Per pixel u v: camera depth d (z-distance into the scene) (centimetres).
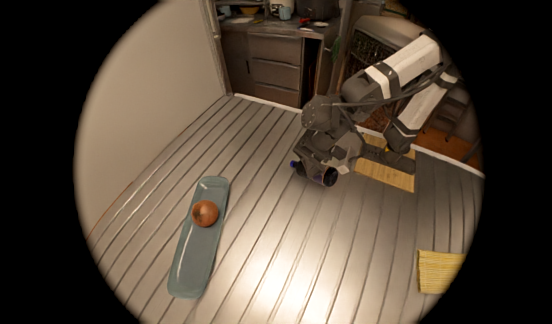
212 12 122.0
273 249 47.2
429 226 48.6
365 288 40.8
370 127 166.6
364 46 138.6
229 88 176.4
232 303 39.9
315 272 43.7
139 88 52.3
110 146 50.1
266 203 55.1
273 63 151.6
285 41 134.6
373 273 42.6
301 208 53.8
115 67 42.6
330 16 134.5
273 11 146.2
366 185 59.0
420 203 53.0
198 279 42.7
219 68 78.6
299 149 46.4
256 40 143.5
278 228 50.5
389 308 37.6
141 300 39.3
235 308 39.3
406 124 46.4
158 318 37.1
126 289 40.4
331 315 37.9
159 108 61.8
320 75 151.0
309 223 51.1
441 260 41.9
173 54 58.2
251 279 43.1
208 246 47.6
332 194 56.2
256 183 59.4
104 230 50.4
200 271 43.9
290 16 140.1
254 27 134.7
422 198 54.0
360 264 44.1
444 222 48.8
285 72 156.0
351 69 163.9
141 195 57.7
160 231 50.5
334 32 146.0
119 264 44.3
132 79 49.1
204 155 67.2
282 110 81.6
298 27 125.5
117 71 43.7
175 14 51.6
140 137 58.9
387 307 37.8
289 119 77.8
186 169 63.6
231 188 58.5
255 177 62.2
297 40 128.2
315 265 44.6
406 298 38.8
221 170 63.0
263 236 49.3
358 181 58.6
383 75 32.1
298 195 56.3
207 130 75.4
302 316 38.1
